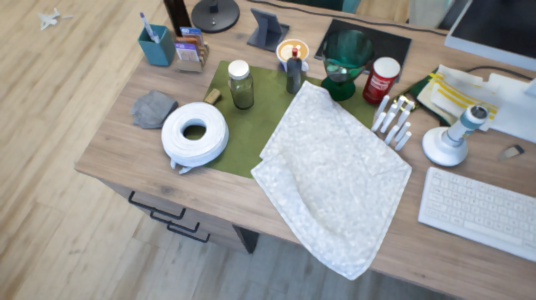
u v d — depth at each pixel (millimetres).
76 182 1660
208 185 802
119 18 2186
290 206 754
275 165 787
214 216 772
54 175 1688
